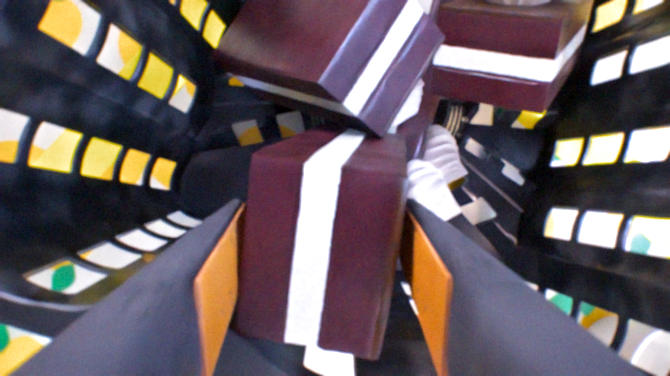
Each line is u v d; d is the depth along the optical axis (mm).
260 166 127
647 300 204
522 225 298
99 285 159
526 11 201
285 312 134
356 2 190
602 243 324
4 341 304
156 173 313
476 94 222
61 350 68
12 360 304
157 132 257
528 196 304
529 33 201
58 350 68
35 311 133
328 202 127
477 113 324
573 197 264
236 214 140
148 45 215
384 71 196
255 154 127
